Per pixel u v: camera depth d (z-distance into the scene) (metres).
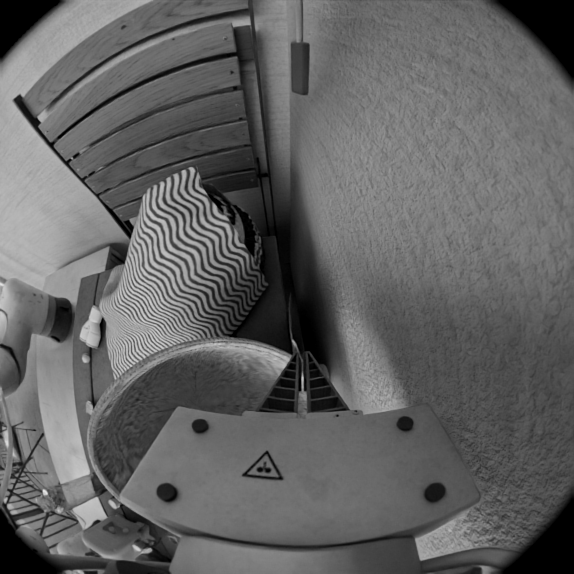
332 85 0.110
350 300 0.188
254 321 0.291
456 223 0.053
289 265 0.912
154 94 0.176
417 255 0.081
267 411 0.091
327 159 0.177
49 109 0.105
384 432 0.053
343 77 0.090
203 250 0.201
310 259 0.379
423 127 0.052
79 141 0.183
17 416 0.547
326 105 0.136
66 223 0.393
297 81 0.093
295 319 0.832
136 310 0.226
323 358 0.372
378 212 0.110
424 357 0.081
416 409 0.058
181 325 0.242
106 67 0.111
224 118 0.253
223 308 0.242
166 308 0.220
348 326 0.203
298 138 0.281
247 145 0.331
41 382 0.350
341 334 0.232
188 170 0.175
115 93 0.143
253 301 0.280
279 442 0.055
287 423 0.063
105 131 0.195
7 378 0.136
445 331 0.066
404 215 0.085
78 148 0.194
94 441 0.072
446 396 0.062
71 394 0.349
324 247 0.259
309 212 0.316
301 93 0.100
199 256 0.200
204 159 0.326
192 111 0.226
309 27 0.088
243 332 0.286
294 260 0.697
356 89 0.083
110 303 0.224
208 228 0.199
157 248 0.186
